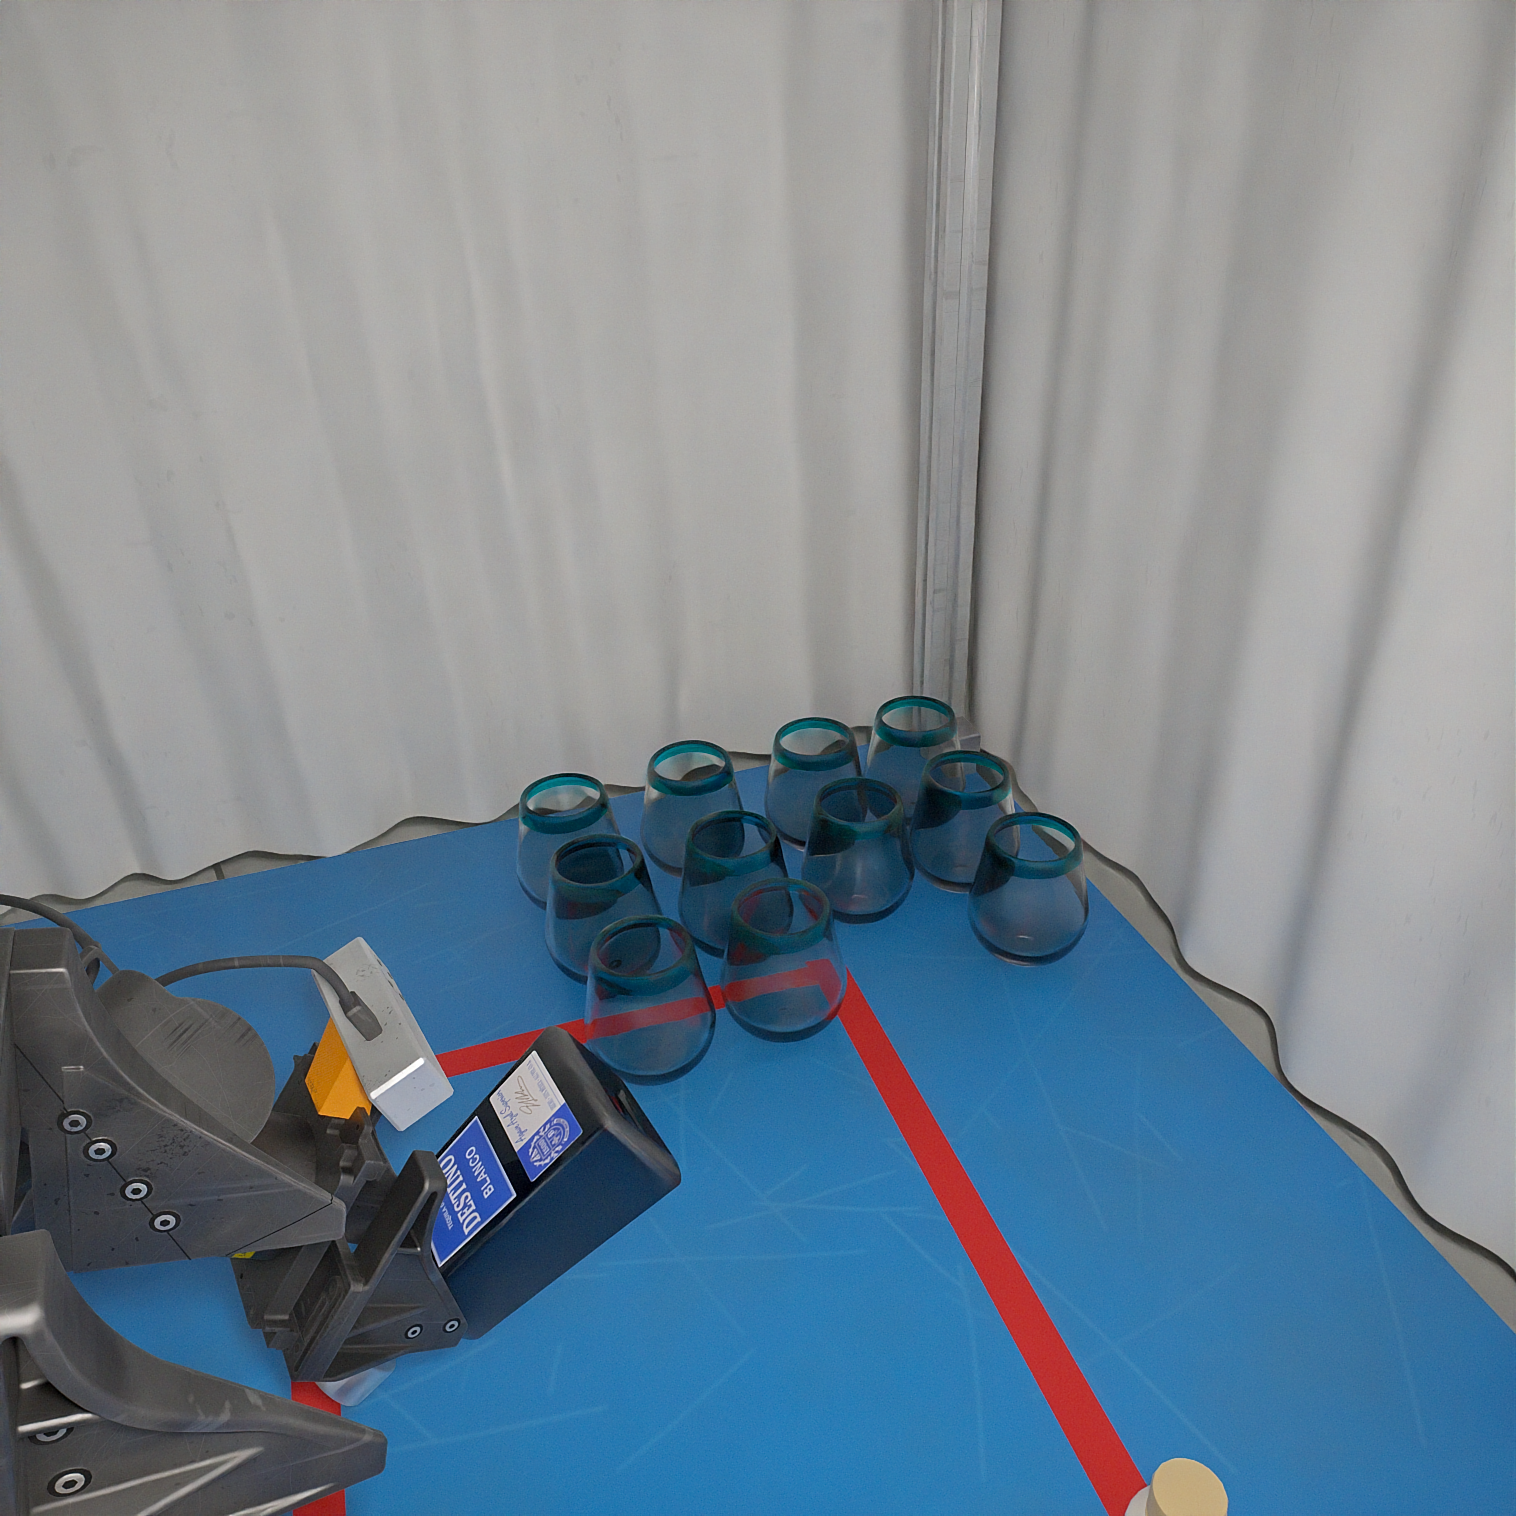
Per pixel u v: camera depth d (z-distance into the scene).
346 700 1.122
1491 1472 0.660
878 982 0.996
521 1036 0.960
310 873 1.149
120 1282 0.790
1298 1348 0.722
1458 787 0.717
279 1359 0.741
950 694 1.260
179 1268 0.797
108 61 0.839
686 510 1.146
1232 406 0.833
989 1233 0.795
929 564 1.184
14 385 0.922
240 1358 0.743
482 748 1.173
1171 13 0.809
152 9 0.839
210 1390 0.272
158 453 0.972
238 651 1.063
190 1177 0.342
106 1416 0.244
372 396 0.997
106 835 1.130
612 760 1.240
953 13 0.944
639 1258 0.790
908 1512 0.654
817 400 1.123
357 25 0.881
